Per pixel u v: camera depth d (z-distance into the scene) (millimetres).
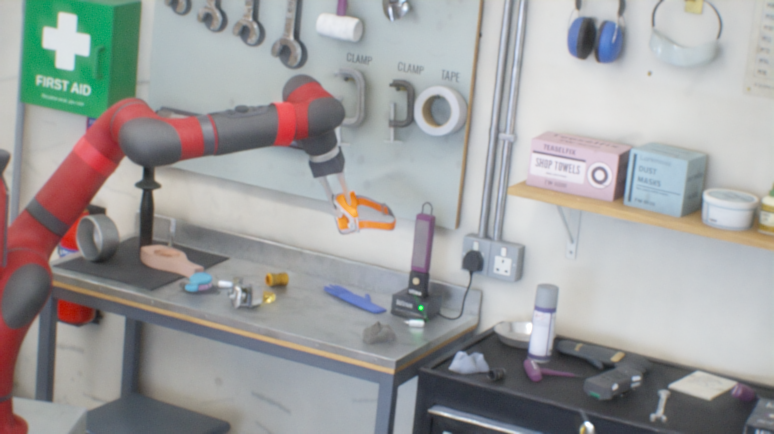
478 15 4618
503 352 4513
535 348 4458
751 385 4442
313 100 4235
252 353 5125
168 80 5045
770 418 4066
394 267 4885
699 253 4513
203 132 4119
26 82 5133
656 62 4474
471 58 4646
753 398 4306
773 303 4453
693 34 4421
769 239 4245
